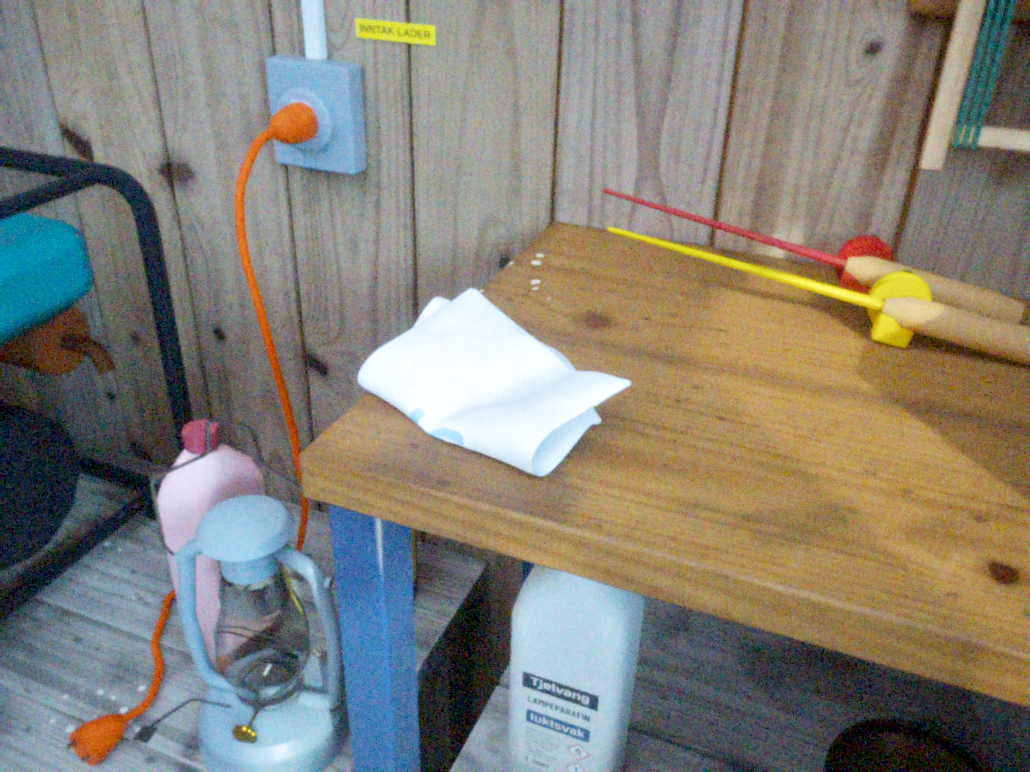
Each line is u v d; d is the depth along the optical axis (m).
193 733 0.863
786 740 0.813
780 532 0.463
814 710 0.843
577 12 0.755
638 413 0.558
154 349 1.137
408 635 0.622
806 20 0.694
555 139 0.823
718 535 0.459
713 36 0.724
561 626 0.648
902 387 0.594
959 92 0.640
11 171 1.088
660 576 0.452
